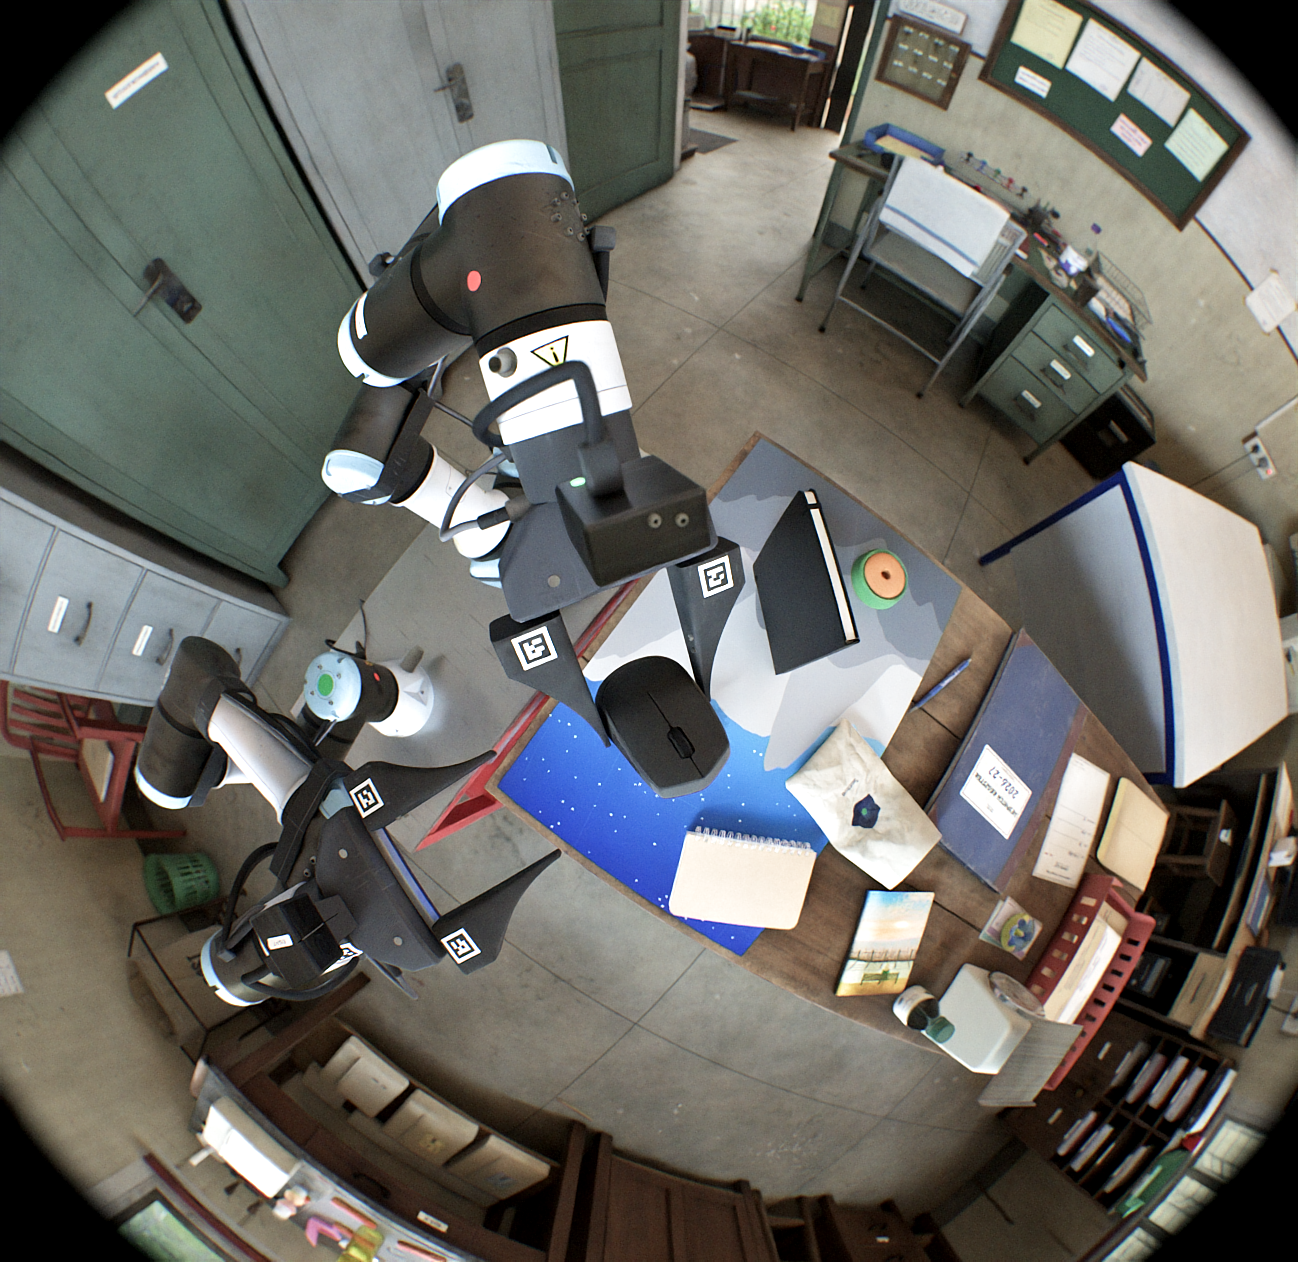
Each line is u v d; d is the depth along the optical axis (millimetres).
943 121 842
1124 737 718
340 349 199
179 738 265
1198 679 549
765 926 466
